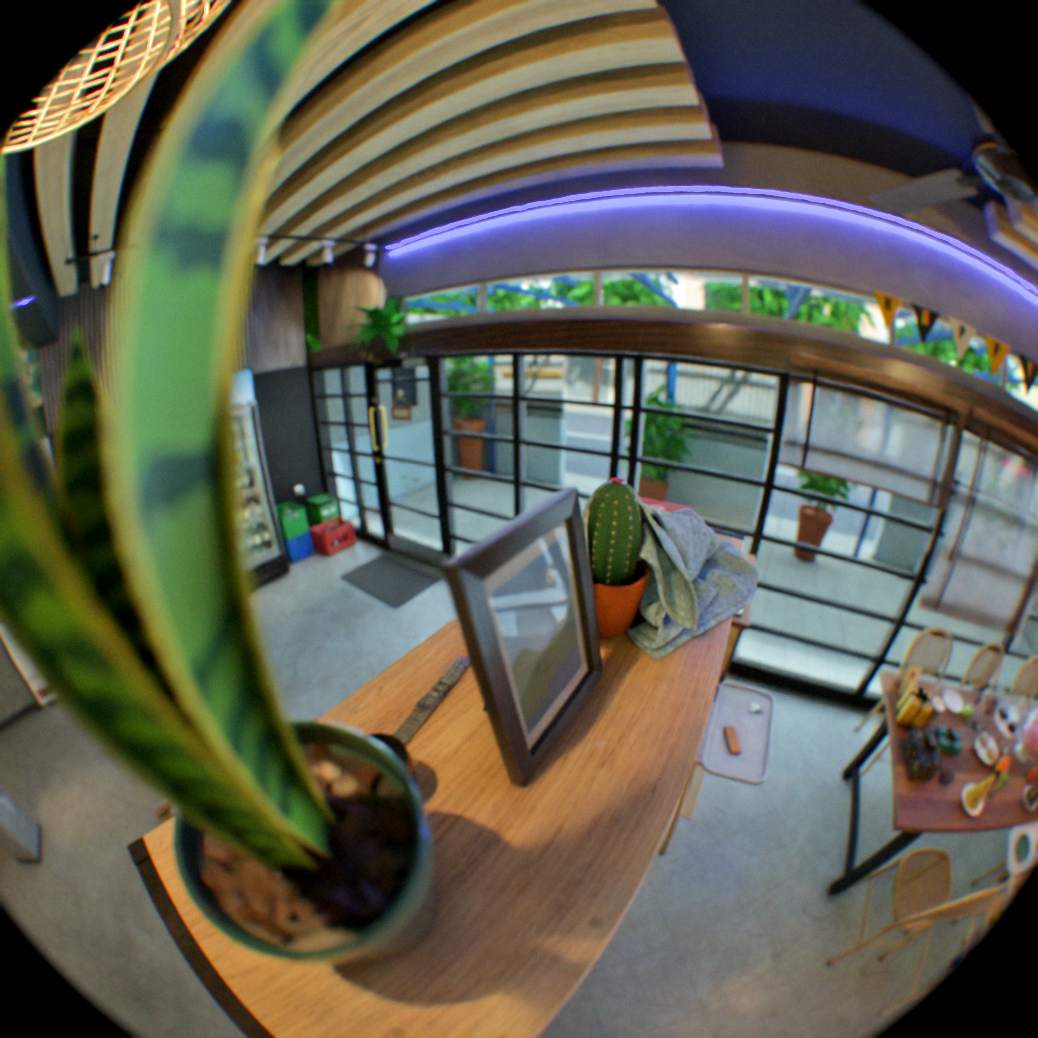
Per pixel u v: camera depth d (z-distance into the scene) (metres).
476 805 0.271
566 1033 0.518
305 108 0.806
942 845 0.544
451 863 0.221
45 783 0.818
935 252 0.726
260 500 3.427
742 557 0.625
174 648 0.067
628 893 0.189
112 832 0.881
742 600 0.510
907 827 0.505
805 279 1.330
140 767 0.067
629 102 0.795
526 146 1.237
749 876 1.046
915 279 0.898
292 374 3.741
